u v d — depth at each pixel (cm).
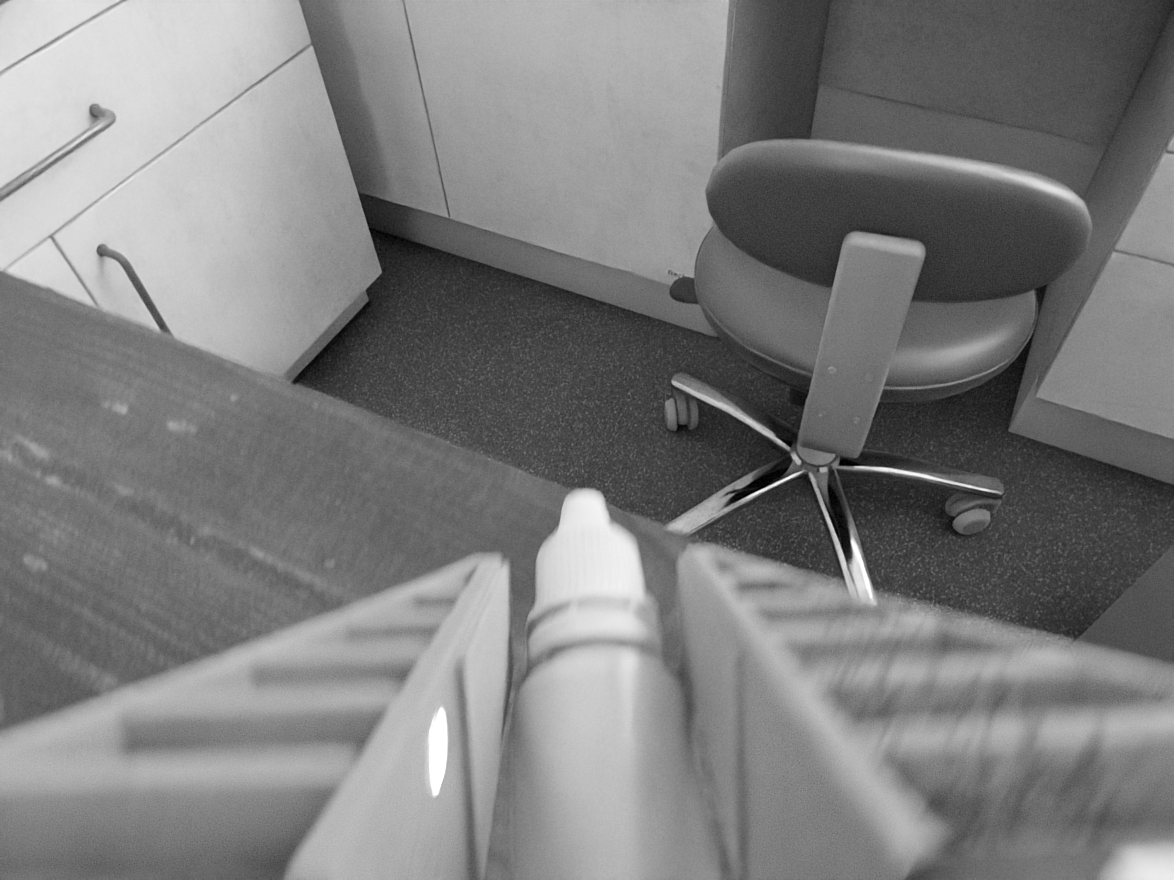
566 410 143.5
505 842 18.5
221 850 5.0
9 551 24.0
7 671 21.6
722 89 109.7
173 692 6.6
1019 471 130.9
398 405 146.3
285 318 134.1
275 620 22.2
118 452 26.0
